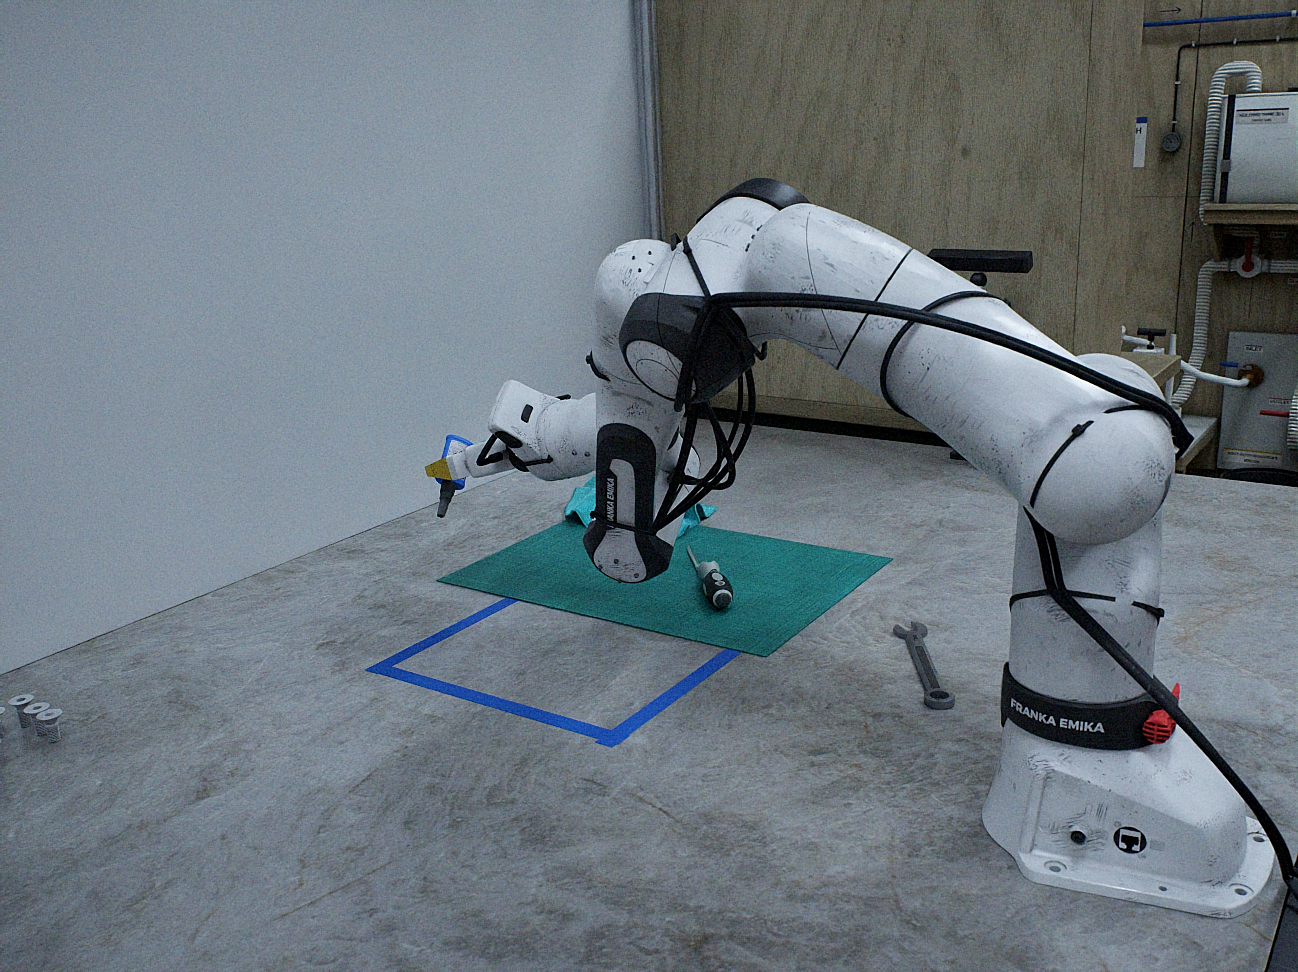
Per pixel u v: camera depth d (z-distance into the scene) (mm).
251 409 1651
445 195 1903
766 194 1029
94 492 1476
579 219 2189
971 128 2026
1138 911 913
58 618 1458
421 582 1635
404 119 1813
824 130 2178
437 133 1872
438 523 1873
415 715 1267
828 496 1918
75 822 1097
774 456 2152
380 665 1388
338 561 1728
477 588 1600
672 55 2315
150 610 1561
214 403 1601
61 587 1456
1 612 1399
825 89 2156
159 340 1522
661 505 1249
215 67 1539
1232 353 4308
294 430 1716
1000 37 1961
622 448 1191
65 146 1391
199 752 1211
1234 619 1407
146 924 950
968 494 1897
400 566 1698
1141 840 933
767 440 2259
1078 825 946
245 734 1243
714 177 2333
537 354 2140
